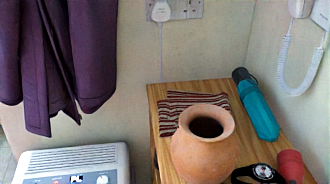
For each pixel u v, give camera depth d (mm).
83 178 846
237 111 737
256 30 830
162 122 682
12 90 704
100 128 987
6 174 1477
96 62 670
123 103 944
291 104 681
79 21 617
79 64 660
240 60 917
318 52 544
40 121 715
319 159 595
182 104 722
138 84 913
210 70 922
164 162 609
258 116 659
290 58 670
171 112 701
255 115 669
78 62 658
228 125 527
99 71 687
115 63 766
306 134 632
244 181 573
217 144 513
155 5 728
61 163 885
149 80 911
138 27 812
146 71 892
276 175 524
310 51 596
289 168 548
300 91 599
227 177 580
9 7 552
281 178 526
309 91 610
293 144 686
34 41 623
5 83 687
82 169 872
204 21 830
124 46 837
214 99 737
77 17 614
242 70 795
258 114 664
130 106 955
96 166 881
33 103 696
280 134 675
